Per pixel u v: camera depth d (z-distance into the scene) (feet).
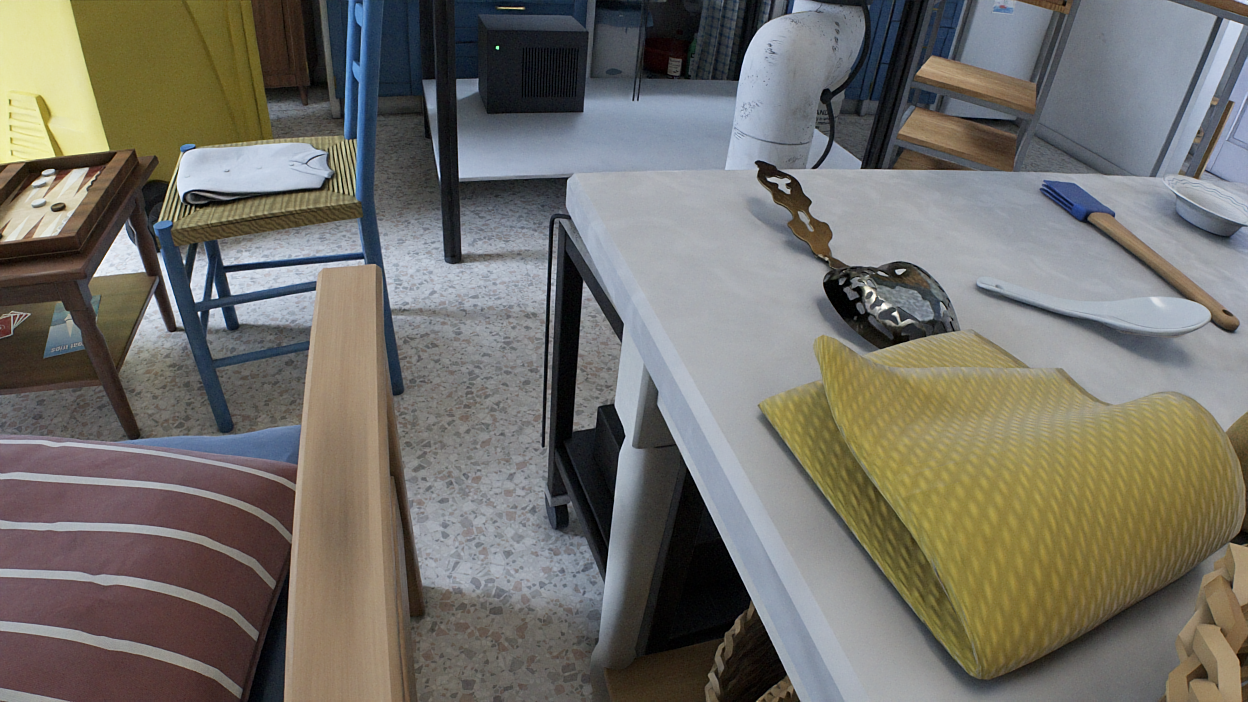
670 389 1.058
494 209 7.274
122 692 1.379
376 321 2.233
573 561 3.859
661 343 1.094
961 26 10.827
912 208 1.605
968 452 0.748
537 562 3.833
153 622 1.518
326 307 2.270
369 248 4.112
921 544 0.689
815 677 0.702
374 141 3.759
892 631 0.697
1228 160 11.478
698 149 7.037
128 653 1.443
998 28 10.760
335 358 2.062
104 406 4.449
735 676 2.142
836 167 7.020
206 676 1.514
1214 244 1.691
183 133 6.021
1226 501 0.695
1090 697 0.635
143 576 1.593
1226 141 11.423
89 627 1.452
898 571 0.743
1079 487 0.689
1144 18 9.379
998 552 0.656
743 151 2.179
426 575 3.695
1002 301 1.285
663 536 2.268
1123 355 1.172
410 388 4.907
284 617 1.983
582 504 3.333
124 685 1.394
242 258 6.126
